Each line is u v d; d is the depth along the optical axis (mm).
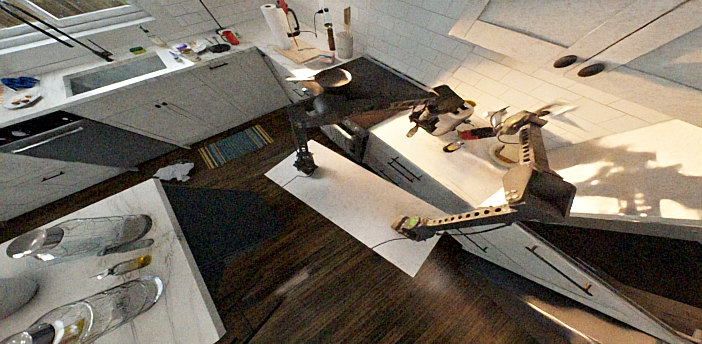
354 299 1188
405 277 1246
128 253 602
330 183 788
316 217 1469
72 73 1152
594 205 366
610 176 416
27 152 1113
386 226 691
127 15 1182
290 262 1305
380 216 711
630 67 319
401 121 890
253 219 1164
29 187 1311
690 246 272
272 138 1907
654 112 487
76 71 1163
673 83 298
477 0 400
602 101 544
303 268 1284
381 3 837
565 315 647
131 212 674
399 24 849
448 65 821
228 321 1141
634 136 507
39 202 1456
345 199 749
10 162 1122
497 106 795
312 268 1283
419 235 586
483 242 914
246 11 1446
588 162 520
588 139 640
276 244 1369
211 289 632
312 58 1176
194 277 565
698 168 311
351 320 1133
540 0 339
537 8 349
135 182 1663
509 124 542
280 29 1079
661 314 411
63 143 1177
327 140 1880
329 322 1130
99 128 1216
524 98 693
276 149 1831
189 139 1734
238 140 1896
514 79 670
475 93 826
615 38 306
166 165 1727
